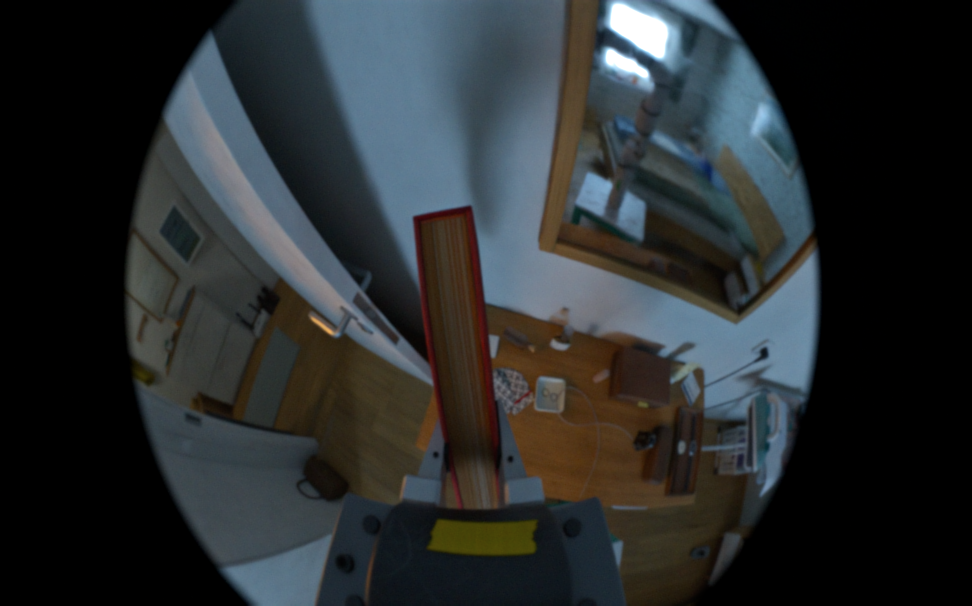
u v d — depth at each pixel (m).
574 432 0.506
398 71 0.234
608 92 0.168
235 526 0.231
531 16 0.139
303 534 0.499
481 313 0.087
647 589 0.430
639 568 0.563
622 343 0.596
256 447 0.668
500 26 0.159
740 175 0.117
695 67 0.081
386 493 1.059
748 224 0.145
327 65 0.225
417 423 1.272
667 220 0.246
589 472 0.447
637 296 0.418
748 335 0.276
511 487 0.070
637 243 0.308
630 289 0.413
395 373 1.436
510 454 0.087
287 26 0.141
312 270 0.306
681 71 0.097
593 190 0.280
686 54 0.078
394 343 0.578
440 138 0.319
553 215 0.337
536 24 0.145
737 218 0.156
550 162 0.288
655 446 0.404
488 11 0.146
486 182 0.362
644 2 0.065
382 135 0.340
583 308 0.541
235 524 0.239
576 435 0.501
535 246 0.441
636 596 0.432
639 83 0.139
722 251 0.209
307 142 0.388
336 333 0.424
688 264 0.274
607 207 0.289
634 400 0.473
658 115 0.153
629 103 0.164
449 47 0.195
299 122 0.338
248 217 0.271
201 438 0.337
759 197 0.106
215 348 1.093
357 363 1.488
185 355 0.731
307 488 0.849
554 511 0.051
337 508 0.868
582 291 0.490
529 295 0.592
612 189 0.263
